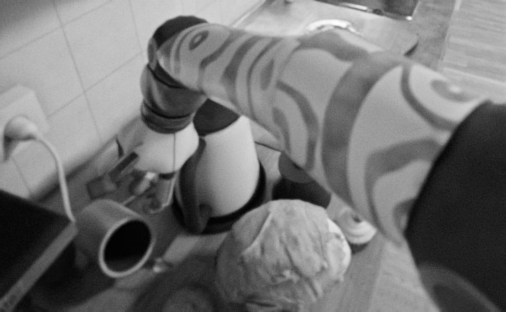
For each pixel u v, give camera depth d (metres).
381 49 0.208
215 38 0.306
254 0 1.323
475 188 0.138
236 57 0.264
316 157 0.188
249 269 0.522
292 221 0.549
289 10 1.384
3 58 0.616
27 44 0.646
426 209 0.149
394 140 0.164
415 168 0.156
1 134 0.605
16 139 0.609
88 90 0.781
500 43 2.904
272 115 0.208
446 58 2.721
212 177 0.646
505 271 0.125
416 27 1.311
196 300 0.572
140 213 0.721
